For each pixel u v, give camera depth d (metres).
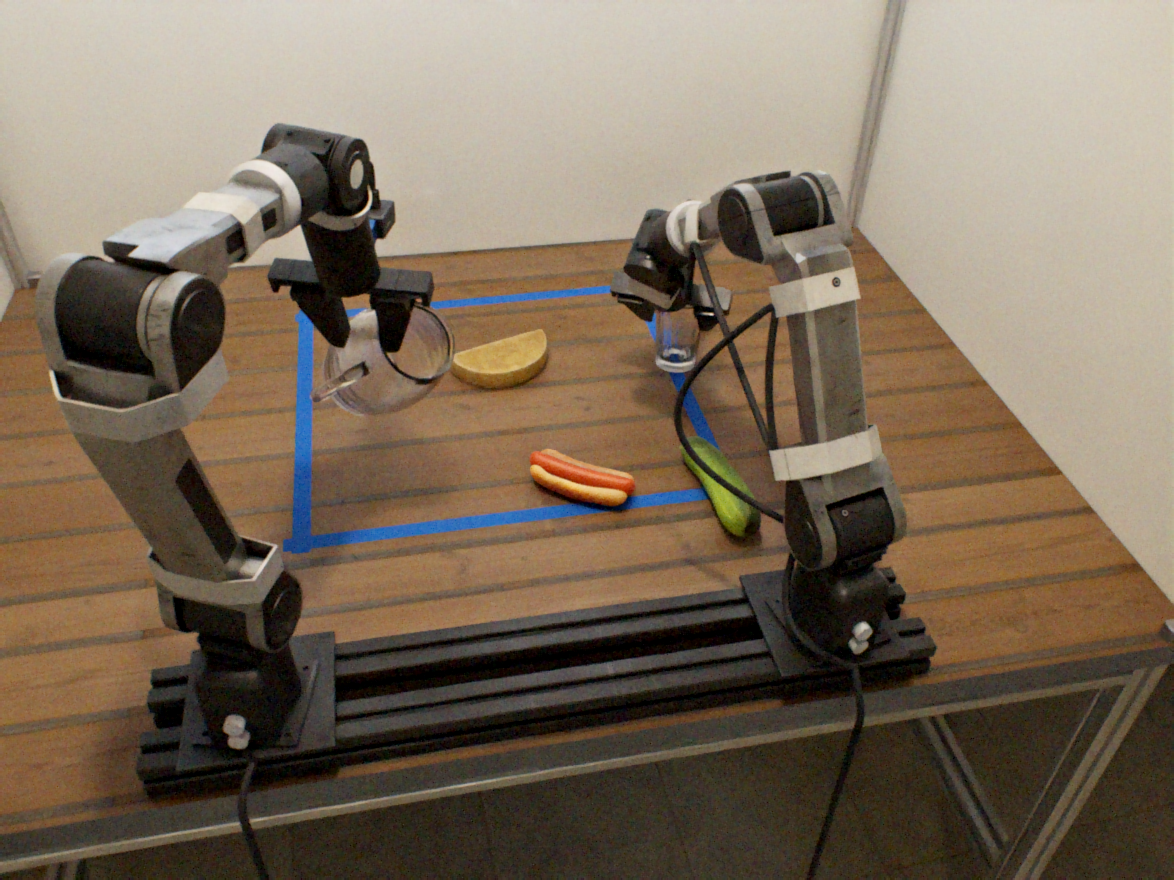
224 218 0.688
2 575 1.070
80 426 0.631
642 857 1.633
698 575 1.100
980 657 1.026
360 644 0.963
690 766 1.763
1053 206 1.214
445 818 1.674
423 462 1.229
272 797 0.896
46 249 1.490
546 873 1.607
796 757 1.783
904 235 1.575
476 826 1.665
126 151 1.425
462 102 1.477
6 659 0.987
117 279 0.618
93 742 0.920
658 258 1.085
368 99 1.447
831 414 0.874
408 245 1.603
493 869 1.610
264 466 1.215
